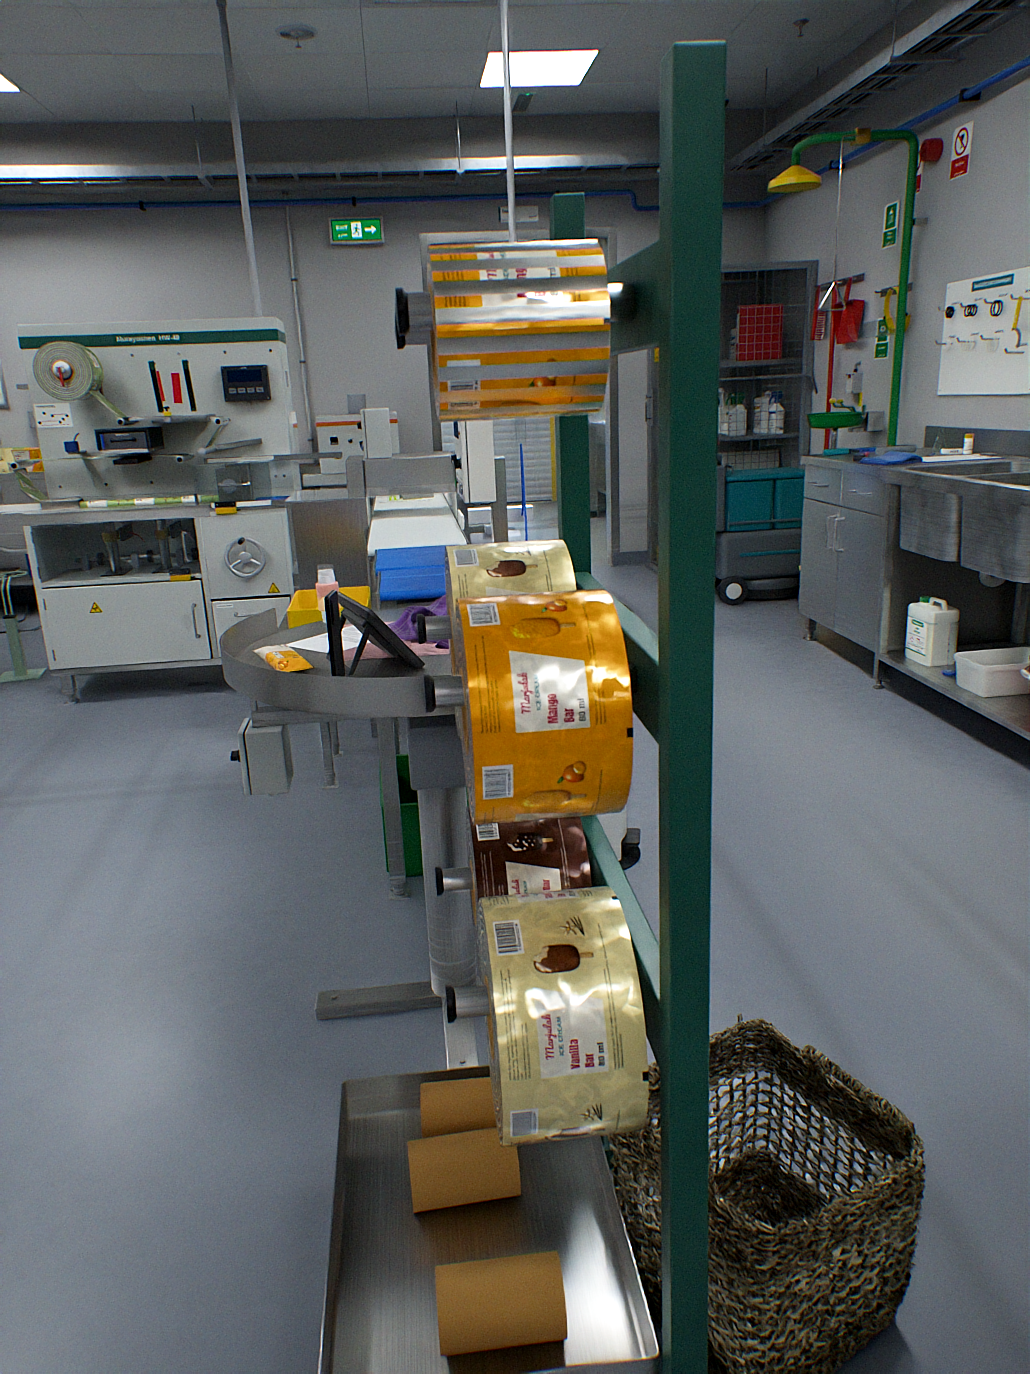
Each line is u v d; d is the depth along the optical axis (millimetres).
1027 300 4016
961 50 4229
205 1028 2121
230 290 6474
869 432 5425
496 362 855
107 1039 2104
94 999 2247
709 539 831
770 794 3162
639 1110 1020
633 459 7042
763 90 5999
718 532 5763
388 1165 1502
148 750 3842
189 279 6432
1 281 6330
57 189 6105
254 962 2358
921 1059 1926
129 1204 1673
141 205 6220
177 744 3894
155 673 4942
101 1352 1422
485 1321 1174
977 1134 1737
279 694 1646
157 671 4977
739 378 6025
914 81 4777
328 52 4965
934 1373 1339
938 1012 2063
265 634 2108
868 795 3123
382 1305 1277
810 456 4674
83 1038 2112
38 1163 1775
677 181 752
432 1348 1219
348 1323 1256
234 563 4338
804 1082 1472
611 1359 1195
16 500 6227
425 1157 1391
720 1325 1258
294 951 2396
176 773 3588
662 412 822
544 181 6441
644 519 7169
